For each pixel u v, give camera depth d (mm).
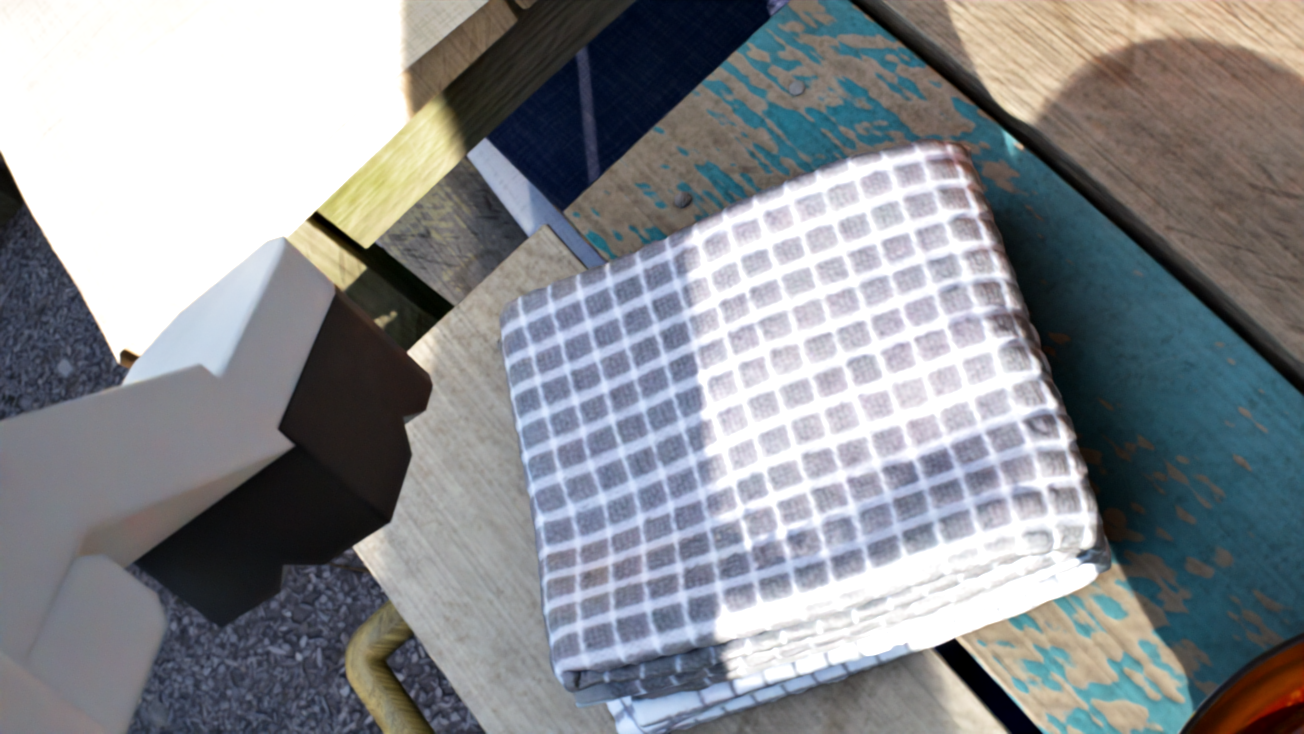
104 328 544
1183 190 499
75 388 1622
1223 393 472
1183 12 521
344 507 89
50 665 62
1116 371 487
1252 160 495
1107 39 528
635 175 573
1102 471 477
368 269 642
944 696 471
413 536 553
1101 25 530
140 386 77
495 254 1157
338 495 89
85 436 71
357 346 96
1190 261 491
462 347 573
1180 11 522
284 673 1413
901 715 473
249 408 84
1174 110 510
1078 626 464
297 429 87
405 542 553
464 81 607
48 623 63
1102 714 452
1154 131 510
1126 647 456
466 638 532
